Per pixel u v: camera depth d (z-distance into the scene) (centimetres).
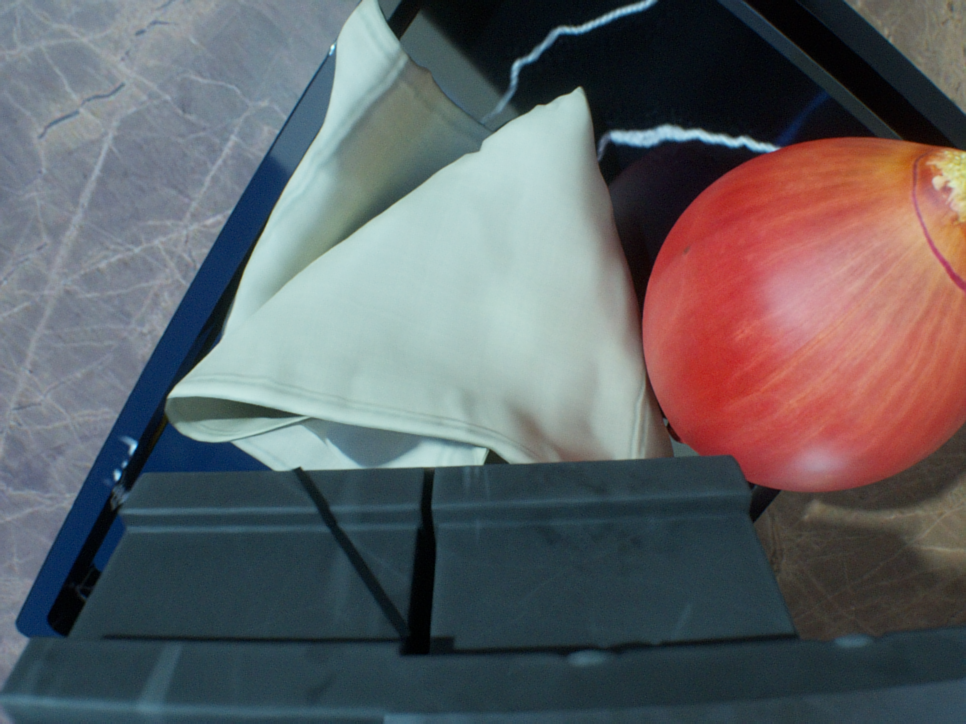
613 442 15.8
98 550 19.8
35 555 21.6
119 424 17.1
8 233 18.8
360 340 14.3
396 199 16.8
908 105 15.9
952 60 18.6
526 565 5.4
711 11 16.5
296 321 14.2
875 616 23.7
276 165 15.6
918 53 18.5
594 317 16.2
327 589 5.2
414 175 16.8
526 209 15.5
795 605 23.3
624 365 16.6
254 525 5.8
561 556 5.4
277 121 18.3
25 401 20.1
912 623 23.9
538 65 16.7
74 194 18.6
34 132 18.1
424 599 6.0
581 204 15.8
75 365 19.9
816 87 17.1
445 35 16.4
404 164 16.4
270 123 18.4
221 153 18.5
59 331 19.6
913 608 23.7
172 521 5.8
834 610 23.5
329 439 17.7
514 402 15.0
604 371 16.3
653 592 5.1
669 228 17.9
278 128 18.4
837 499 22.2
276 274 15.9
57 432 20.5
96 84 17.8
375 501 5.8
